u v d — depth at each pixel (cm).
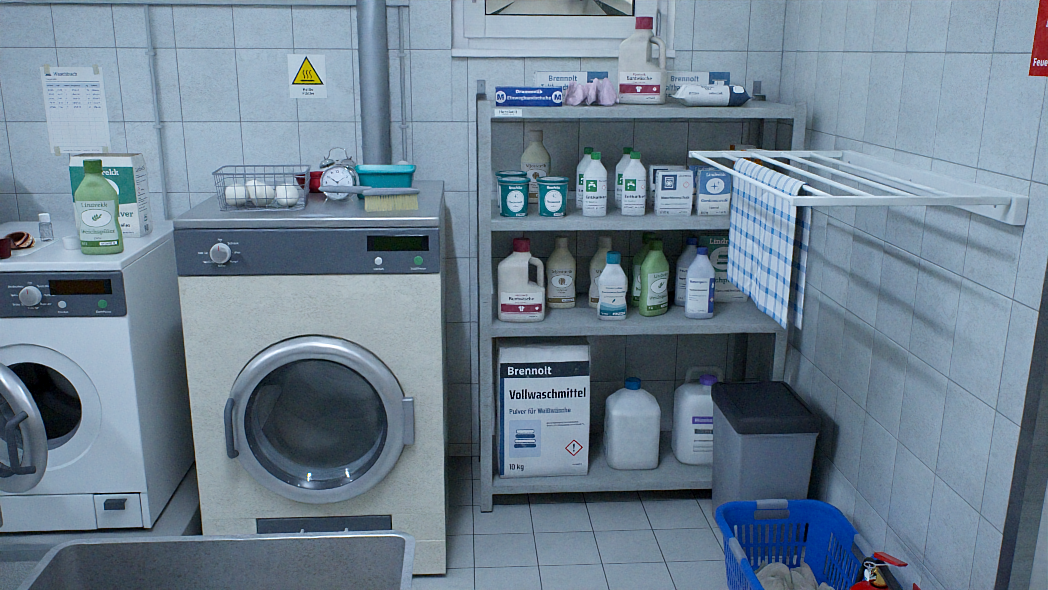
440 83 325.5
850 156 266.2
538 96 289.1
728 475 294.3
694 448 331.9
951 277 217.4
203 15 314.4
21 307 254.5
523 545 299.2
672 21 329.0
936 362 224.8
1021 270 190.0
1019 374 191.1
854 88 269.9
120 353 260.5
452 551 295.4
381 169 288.6
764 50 329.8
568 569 285.5
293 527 271.3
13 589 270.1
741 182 244.9
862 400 267.0
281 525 270.9
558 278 322.4
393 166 288.7
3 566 268.0
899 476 244.7
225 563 149.9
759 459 282.3
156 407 281.5
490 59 324.4
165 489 289.0
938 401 224.0
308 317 255.0
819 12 295.6
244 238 247.5
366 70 311.2
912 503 237.7
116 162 278.8
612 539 303.1
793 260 216.2
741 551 249.1
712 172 301.6
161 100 320.9
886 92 249.6
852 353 273.5
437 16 319.4
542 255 344.6
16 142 321.5
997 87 197.8
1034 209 185.4
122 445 267.8
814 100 300.7
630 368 358.9
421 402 263.9
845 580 261.6
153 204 330.3
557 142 333.7
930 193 220.8
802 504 277.5
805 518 278.3
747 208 240.0
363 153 320.7
